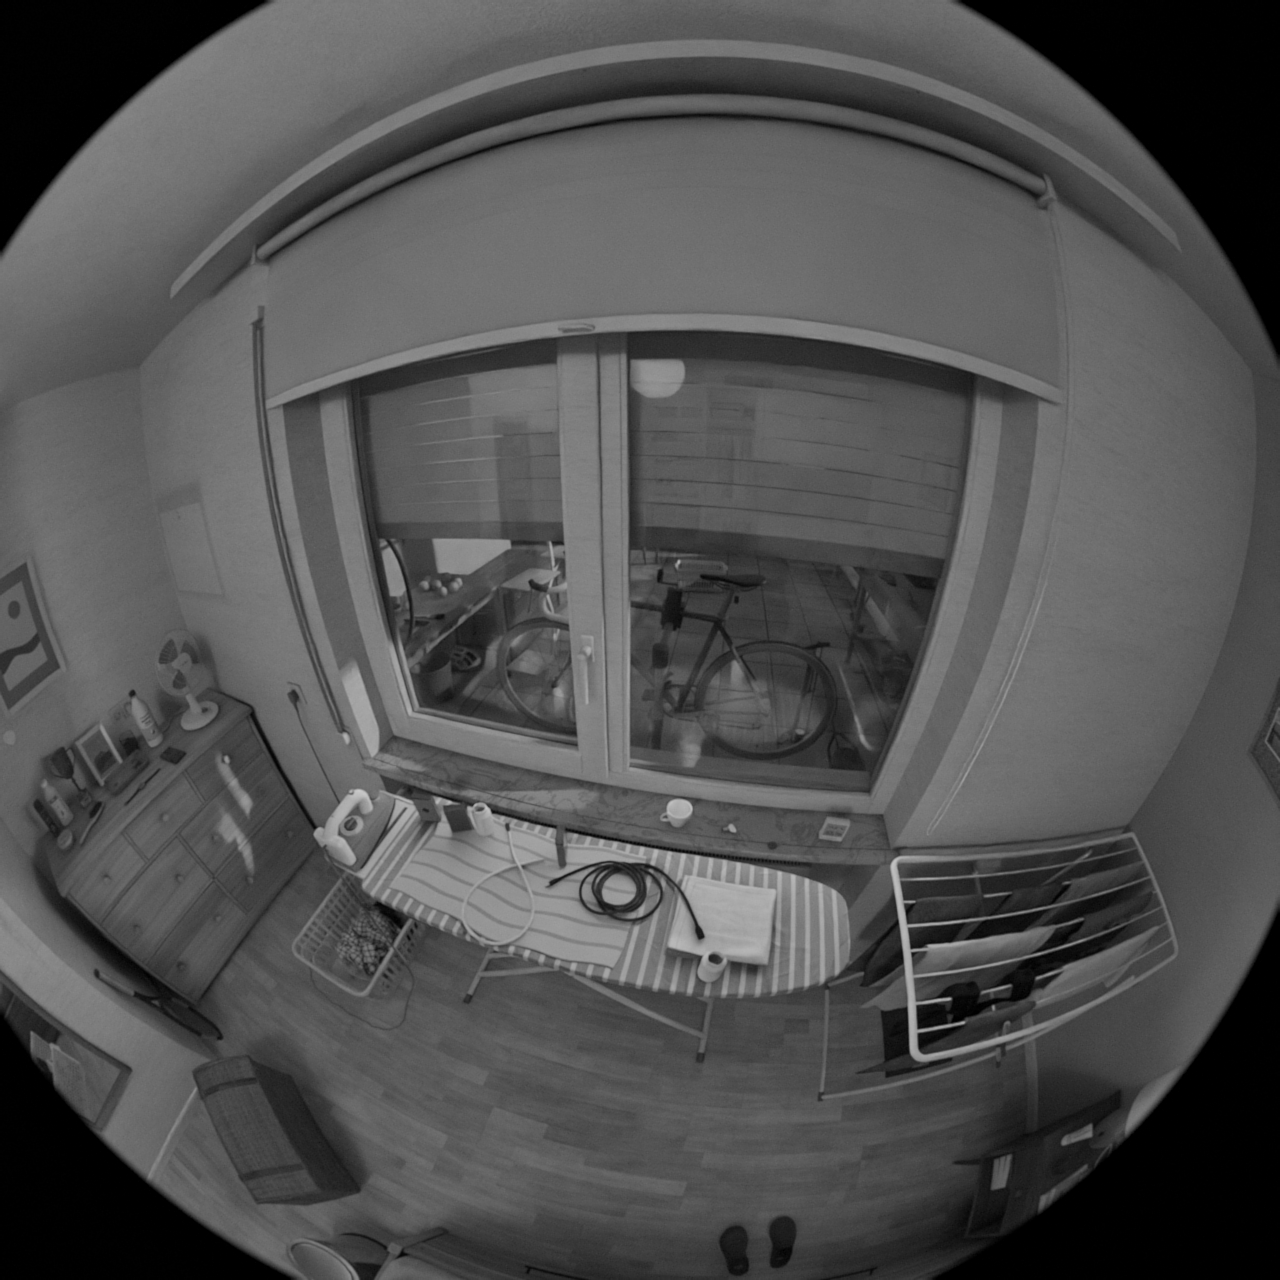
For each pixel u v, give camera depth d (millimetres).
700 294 528
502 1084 950
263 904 1393
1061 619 584
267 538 1008
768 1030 1117
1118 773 647
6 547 419
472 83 267
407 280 596
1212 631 375
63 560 728
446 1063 994
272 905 1447
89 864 570
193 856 1073
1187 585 397
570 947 771
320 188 452
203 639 1400
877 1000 759
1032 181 186
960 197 301
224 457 925
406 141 396
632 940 787
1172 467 331
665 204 462
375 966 1236
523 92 320
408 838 1008
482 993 1286
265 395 801
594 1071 1023
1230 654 316
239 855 1312
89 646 894
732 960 713
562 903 870
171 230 289
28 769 513
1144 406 321
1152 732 562
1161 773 580
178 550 1200
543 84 304
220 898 1156
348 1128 631
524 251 543
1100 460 428
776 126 339
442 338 643
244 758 1408
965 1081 642
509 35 166
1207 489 278
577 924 823
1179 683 479
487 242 542
